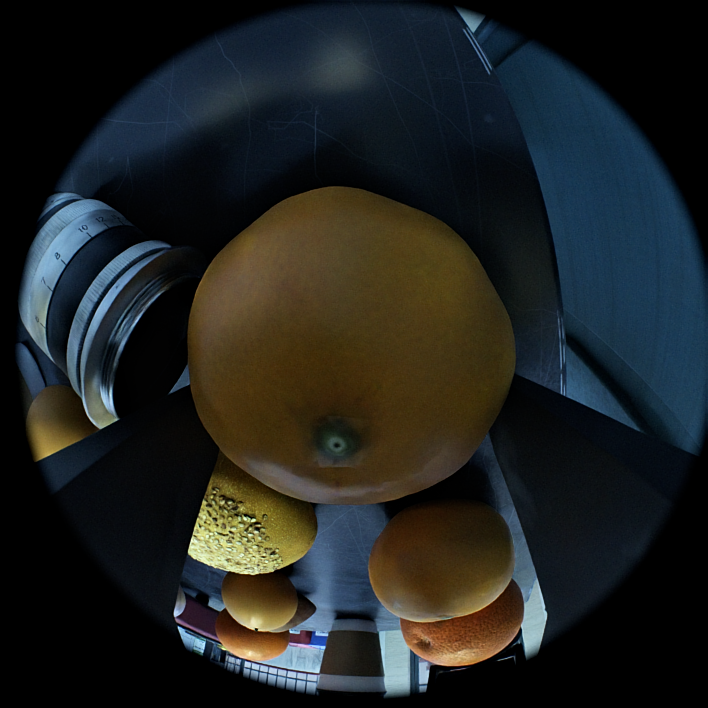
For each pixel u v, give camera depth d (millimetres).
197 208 72
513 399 55
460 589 77
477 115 60
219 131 62
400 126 63
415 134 64
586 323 251
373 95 59
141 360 74
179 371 79
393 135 64
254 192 71
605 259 186
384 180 70
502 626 96
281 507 97
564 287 279
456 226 74
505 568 82
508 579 84
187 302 70
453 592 77
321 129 64
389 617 219
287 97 59
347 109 61
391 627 247
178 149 64
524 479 51
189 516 51
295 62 54
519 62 151
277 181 70
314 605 184
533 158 232
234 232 76
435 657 97
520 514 52
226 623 172
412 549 90
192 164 66
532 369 92
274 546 94
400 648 1944
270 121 62
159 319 74
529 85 163
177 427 51
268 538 91
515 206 70
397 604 84
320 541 140
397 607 84
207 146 64
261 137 64
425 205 72
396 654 1884
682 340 113
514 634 96
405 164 67
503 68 179
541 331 86
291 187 71
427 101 59
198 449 57
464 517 95
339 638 196
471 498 121
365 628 210
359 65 55
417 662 1784
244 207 73
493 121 60
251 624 116
